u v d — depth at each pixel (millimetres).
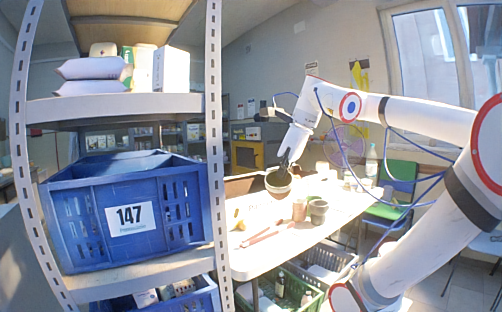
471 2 698
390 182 1652
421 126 329
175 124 3769
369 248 1694
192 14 2544
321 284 1071
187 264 422
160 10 557
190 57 3758
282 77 2769
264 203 923
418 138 1493
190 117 585
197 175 483
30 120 211
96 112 288
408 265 233
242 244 690
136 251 406
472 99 969
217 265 466
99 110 291
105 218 361
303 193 1088
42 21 1440
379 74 1665
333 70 2096
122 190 383
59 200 296
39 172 2044
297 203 855
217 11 395
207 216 500
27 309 345
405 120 363
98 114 291
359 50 1783
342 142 1686
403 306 403
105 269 354
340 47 1959
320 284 1105
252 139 2416
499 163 109
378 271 294
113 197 372
